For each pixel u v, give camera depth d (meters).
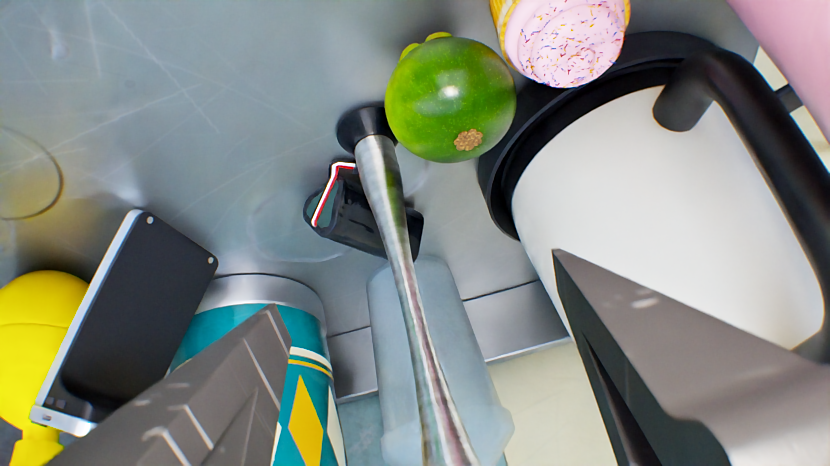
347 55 0.287
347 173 0.358
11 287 0.333
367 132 0.312
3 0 0.218
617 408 0.090
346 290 0.468
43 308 0.324
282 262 0.419
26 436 0.313
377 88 0.309
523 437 0.489
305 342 0.415
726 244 0.255
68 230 0.344
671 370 0.067
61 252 0.359
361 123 0.313
